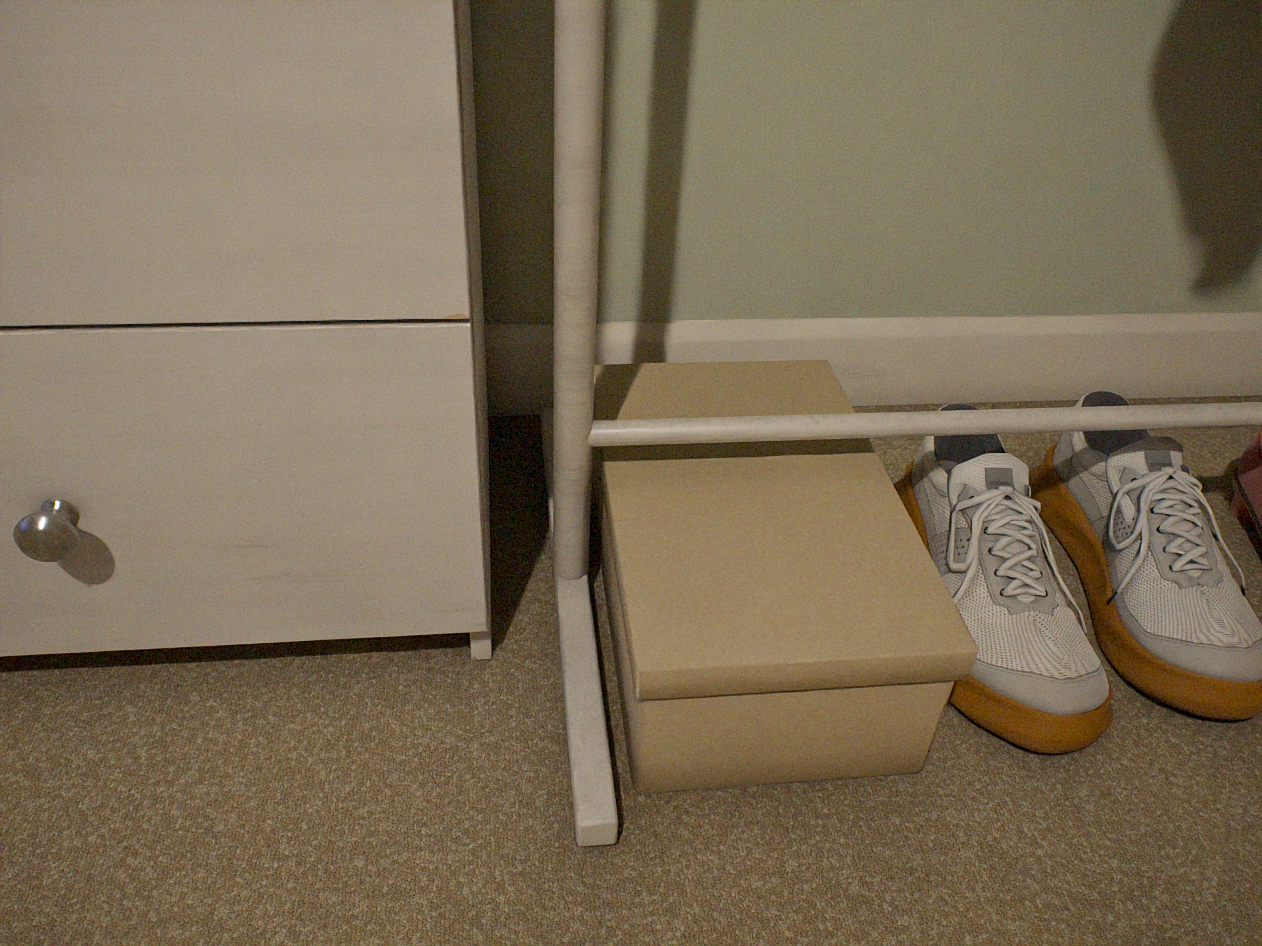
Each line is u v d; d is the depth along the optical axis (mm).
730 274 953
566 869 617
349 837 627
